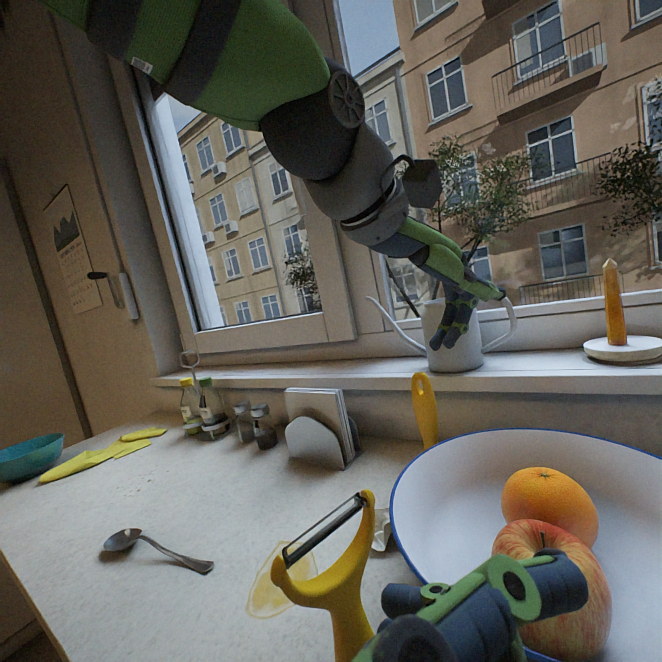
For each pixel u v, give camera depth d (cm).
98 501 56.9
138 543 43.4
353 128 21.7
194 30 15.3
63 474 69.9
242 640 27.9
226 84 17.5
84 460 72.7
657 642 21.2
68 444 148.4
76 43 93.5
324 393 52.2
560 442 34.8
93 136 94.8
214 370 94.3
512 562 10.2
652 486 28.0
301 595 16.2
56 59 97.3
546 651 20.9
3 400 132.8
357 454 54.2
